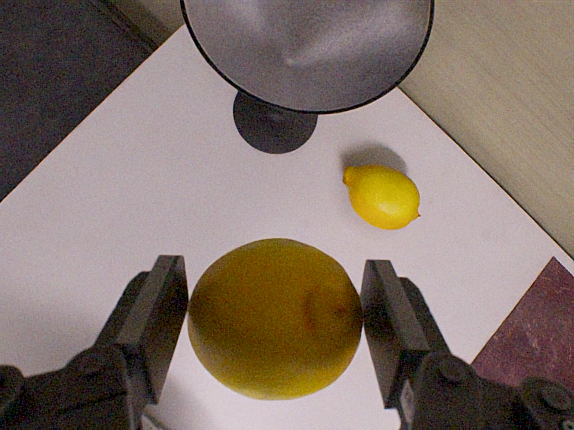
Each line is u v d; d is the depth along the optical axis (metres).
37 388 0.073
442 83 0.325
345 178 0.308
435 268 0.337
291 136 0.326
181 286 0.111
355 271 0.329
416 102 0.375
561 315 0.346
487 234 0.345
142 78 0.321
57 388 0.073
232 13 0.185
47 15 0.590
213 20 0.171
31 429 0.067
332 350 0.096
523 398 0.068
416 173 0.341
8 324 0.297
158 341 0.090
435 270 0.337
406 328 0.085
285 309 0.093
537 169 0.321
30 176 0.306
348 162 0.335
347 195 0.333
